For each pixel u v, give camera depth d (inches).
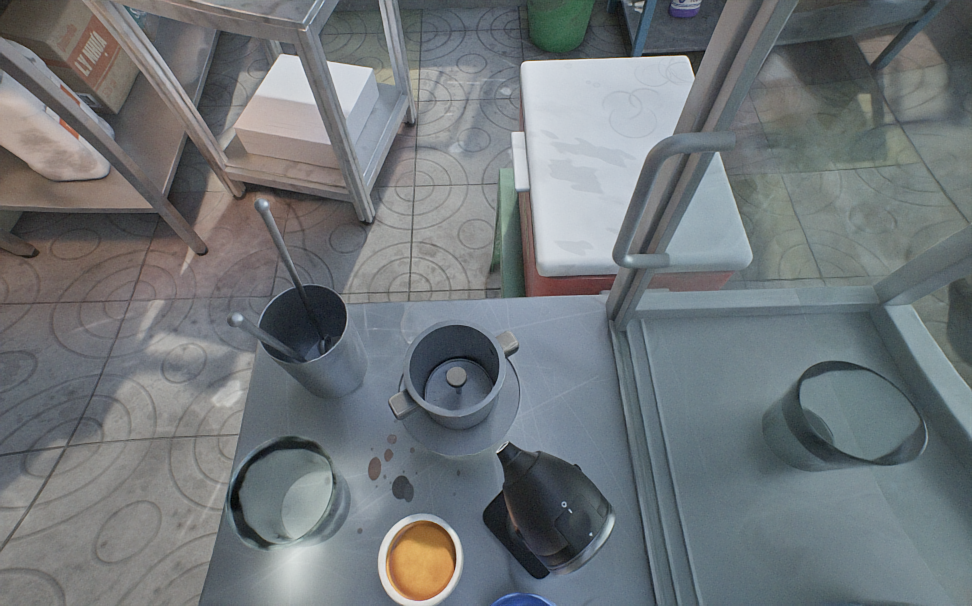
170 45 67.29
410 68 78.32
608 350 19.87
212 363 55.54
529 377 19.37
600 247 27.61
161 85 51.57
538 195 29.43
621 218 28.52
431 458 17.99
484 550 16.59
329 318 18.96
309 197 66.46
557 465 10.73
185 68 65.33
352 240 63.12
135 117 61.16
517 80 76.73
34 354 56.44
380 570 14.32
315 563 16.48
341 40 81.71
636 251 16.38
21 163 57.37
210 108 74.54
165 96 52.82
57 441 52.02
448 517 17.07
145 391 54.15
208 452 51.01
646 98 33.08
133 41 47.95
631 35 71.70
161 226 64.47
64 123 52.74
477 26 83.00
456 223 64.20
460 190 66.75
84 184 56.25
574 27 75.83
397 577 14.74
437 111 73.80
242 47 80.99
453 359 16.05
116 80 61.22
